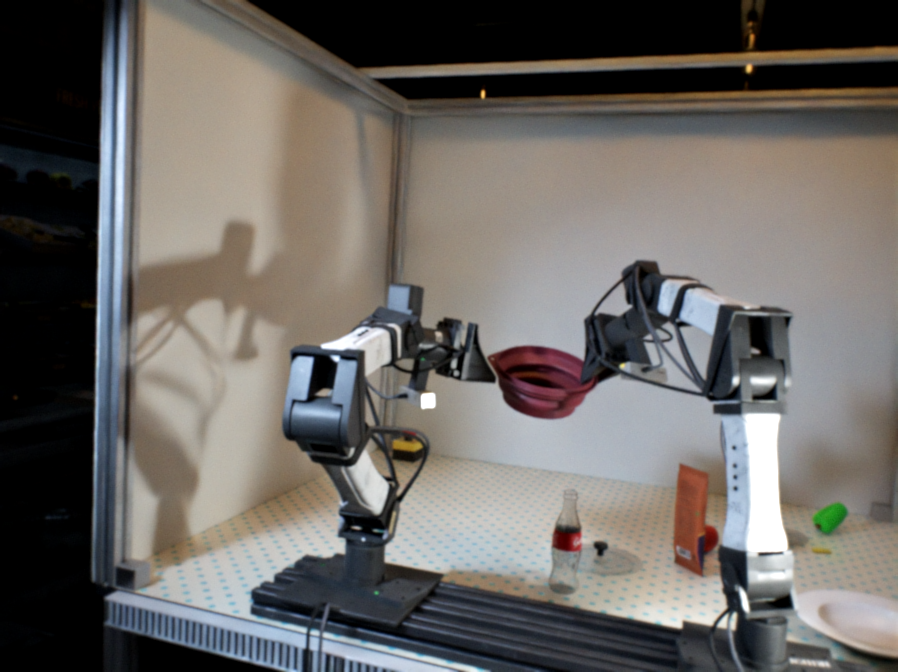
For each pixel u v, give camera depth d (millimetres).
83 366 3563
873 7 4225
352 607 1092
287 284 1716
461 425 2209
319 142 1800
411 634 1062
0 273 3725
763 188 1907
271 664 1094
